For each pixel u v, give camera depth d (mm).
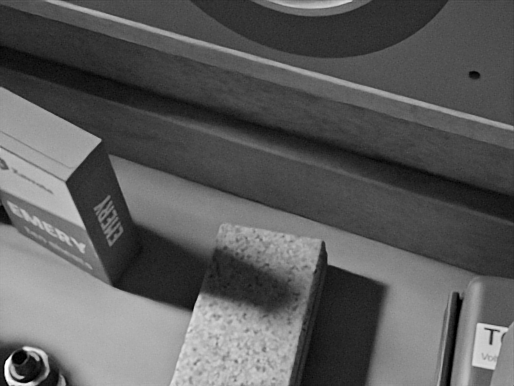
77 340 534
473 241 513
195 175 581
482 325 449
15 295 554
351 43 302
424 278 540
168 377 518
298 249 523
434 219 511
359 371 511
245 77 508
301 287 509
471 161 487
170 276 553
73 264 561
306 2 302
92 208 492
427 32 390
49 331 539
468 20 375
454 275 539
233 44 449
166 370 520
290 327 497
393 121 486
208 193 584
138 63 540
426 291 535
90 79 563
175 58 521
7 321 545
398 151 506
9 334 540
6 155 480
